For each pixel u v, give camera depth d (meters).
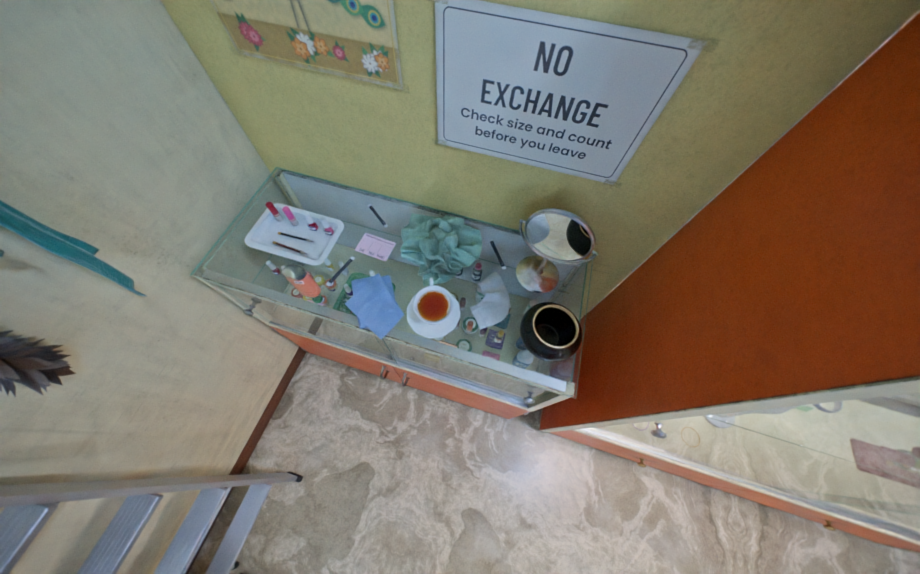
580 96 0.602
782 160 0.546
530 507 1.452
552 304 0.783
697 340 0.626
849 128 0.446
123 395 0.862
